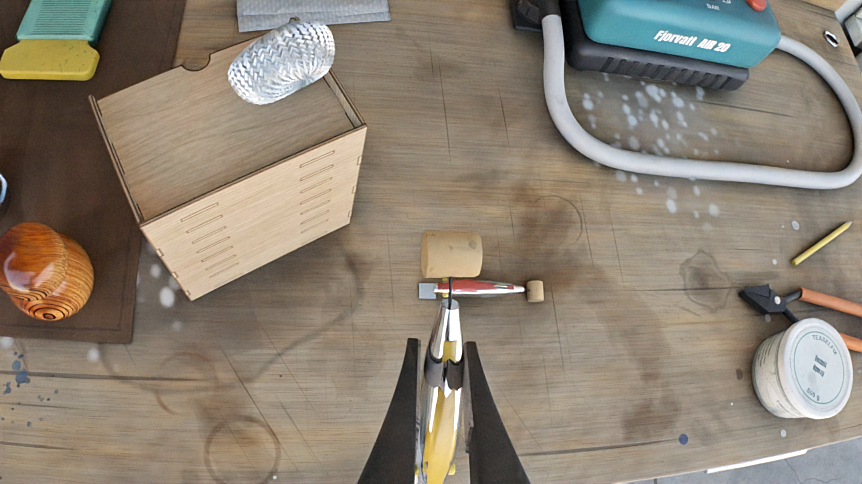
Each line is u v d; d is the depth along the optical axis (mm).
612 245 590
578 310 557
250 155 374
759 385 555
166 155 361
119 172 336
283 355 485
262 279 504
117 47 551
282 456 456
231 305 491
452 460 210
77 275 419
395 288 527
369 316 513
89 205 490
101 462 421
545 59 605
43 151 497
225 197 358
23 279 373
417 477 220
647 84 681
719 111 694
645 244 599
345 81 593
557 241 578
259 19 593
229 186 349
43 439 415
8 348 433
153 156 359
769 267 626
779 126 712
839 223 679
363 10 625
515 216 578
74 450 419
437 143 589
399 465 152
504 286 525
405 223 551
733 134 686
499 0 679
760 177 647
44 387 430
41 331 443
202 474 437
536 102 634
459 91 618
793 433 559
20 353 434
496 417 172
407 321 519
